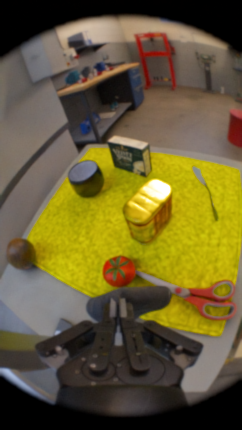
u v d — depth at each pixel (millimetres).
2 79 295
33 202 628
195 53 2299
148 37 2128
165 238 341
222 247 301
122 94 2345
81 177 456
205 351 201
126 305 166
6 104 374
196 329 229
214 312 238
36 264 365
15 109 419
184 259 308
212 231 325
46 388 622
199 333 226
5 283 353
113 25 1812
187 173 427
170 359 91
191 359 83
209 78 2584
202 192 384
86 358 85
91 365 71
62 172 749
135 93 2330
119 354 91
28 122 496
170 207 323
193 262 300
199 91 2951
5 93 345
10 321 1014
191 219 352
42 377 700
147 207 288
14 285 346
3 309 1084
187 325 238
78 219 414
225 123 1961
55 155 681
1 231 501
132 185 440
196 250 312
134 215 285
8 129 428
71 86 1463
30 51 279
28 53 286
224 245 302
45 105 536
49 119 584
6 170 476
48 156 645
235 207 342
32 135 536
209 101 2519
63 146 710
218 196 368
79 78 1541
